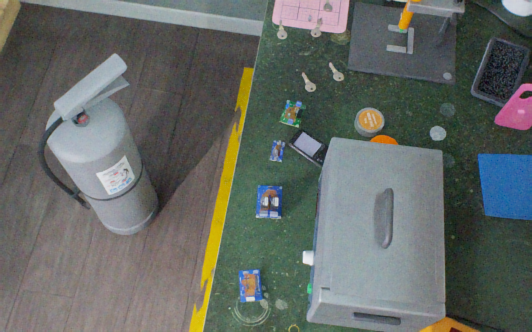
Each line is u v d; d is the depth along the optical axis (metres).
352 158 0.992
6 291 1.849
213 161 2.071
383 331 1.068
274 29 1.367
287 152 1.225
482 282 1.114
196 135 2.115
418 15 1.383
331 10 1.393
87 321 1.815
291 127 1.252
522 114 1.198
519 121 1.223
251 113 1.265
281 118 1.258
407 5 1.229
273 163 1.213
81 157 1.400
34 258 1.898
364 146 1.007
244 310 1.078
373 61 1.320
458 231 1.158
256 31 2.298
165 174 2.044
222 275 1.106
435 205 0.962
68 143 1.401
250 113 1.265
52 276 1.874
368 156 0.994
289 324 1.069
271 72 1.314
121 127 1.440
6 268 1.881
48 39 2.285
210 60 2.263
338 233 0.932
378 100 1.289
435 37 1.318
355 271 0.905
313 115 1.267
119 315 1.826
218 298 1.087
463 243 1.147
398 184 0.973
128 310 1.833
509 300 1.100
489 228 1.163
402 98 1.293
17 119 2.124
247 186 1.189
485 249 1.143
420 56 1.330
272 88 1.295
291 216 1.162
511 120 1.241
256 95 1.286
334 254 0.916
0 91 2.174
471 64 1.339
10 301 1.836
